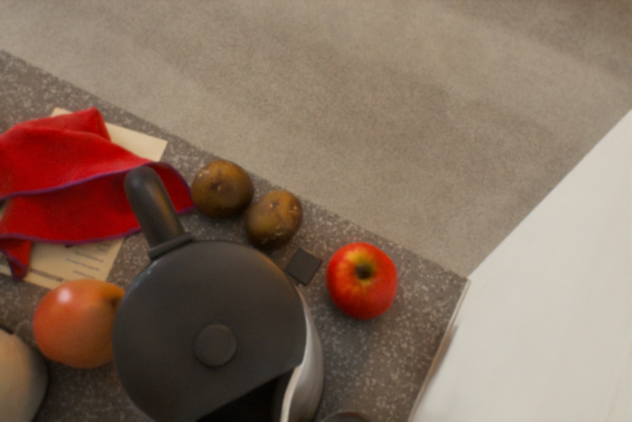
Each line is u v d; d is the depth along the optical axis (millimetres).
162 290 382
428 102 1744
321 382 505
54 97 692
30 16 1807
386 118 1722
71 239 623
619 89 1779
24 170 631
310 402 463
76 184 622
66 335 524
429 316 617
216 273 386
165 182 653
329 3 1856
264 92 1740
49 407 575
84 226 624
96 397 580
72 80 1735
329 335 607
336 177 1653
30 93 693
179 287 382
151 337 371
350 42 1809
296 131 1699
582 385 233
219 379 364
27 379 523
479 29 1839
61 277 619
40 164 635
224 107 1719
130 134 678
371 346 604
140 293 382
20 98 691
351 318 614
